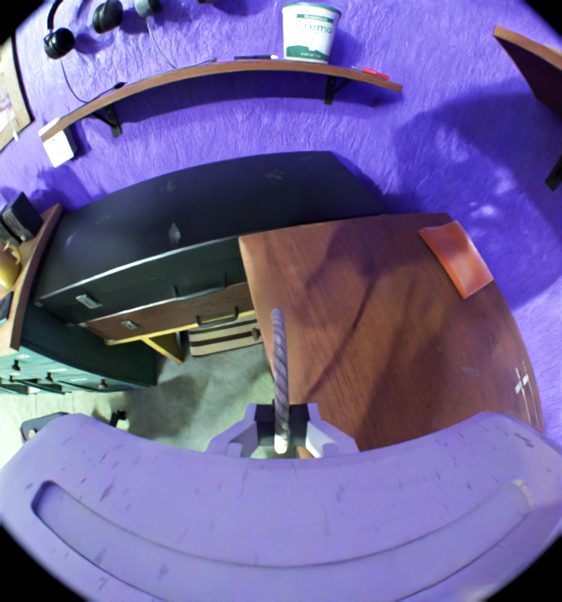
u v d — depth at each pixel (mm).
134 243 328
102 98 168
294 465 51
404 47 245
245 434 78
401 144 436
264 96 392
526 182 171
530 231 192
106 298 345
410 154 422
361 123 512
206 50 247
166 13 127
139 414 754
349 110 468
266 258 258
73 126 237
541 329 186
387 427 168
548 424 122
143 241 331
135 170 436
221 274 422
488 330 226
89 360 437
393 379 194
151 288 378
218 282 442
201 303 486
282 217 375
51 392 590
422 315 233
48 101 135
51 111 162
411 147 409
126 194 404
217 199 393
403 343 214
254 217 371
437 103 275
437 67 213
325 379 193
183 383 866
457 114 246
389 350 210
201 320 564
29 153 192
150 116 335
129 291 358
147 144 393
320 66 247
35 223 277
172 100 325
